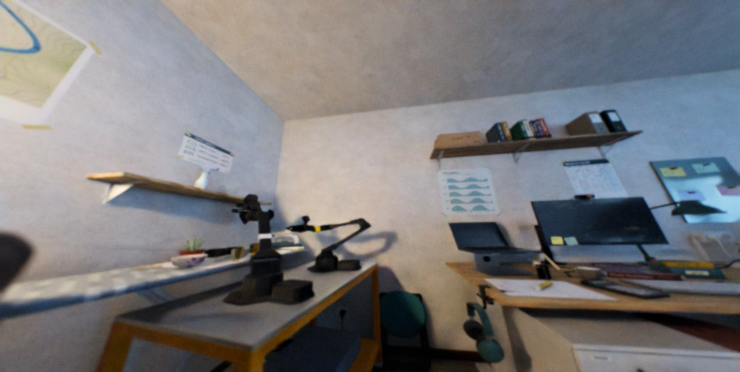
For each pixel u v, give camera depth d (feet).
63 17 2.051
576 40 3.787
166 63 2.992
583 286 2.219
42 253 1.810
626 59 4.250
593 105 4.843
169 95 2.994
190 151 3.230
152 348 2.530
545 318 2.280
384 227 4.640
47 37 1.939
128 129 2.486
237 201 3.829
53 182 1.902
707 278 2.413
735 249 3.510
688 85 4.639
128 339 1.529
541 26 3.506
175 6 3.067
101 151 2.237
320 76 4.517
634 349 1.701
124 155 2.427
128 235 2.399
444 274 4.107
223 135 3.909
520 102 5.191
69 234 1.968
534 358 2.334
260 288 1.892
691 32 3.682
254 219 2.680
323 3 3.073
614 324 2.105
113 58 2.405
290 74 4.439
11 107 1.721
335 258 3.321
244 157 4.419
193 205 3.205
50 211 1.871
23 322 1.691
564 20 3.413
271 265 2.091
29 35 1.840
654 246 3.709
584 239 3.066
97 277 1.723
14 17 1.772
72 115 2.053
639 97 4.728
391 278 4.242
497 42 3.789
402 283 4.175
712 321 3.250
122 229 2.351
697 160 4.046
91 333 2.051
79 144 2.082
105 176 2.059
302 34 3.548
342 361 2.522
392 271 4.286
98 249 2.149
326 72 4.407
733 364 1.582
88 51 2.204
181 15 3.194
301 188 5.361
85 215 2.080
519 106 5.156
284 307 1.639
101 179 2.148
